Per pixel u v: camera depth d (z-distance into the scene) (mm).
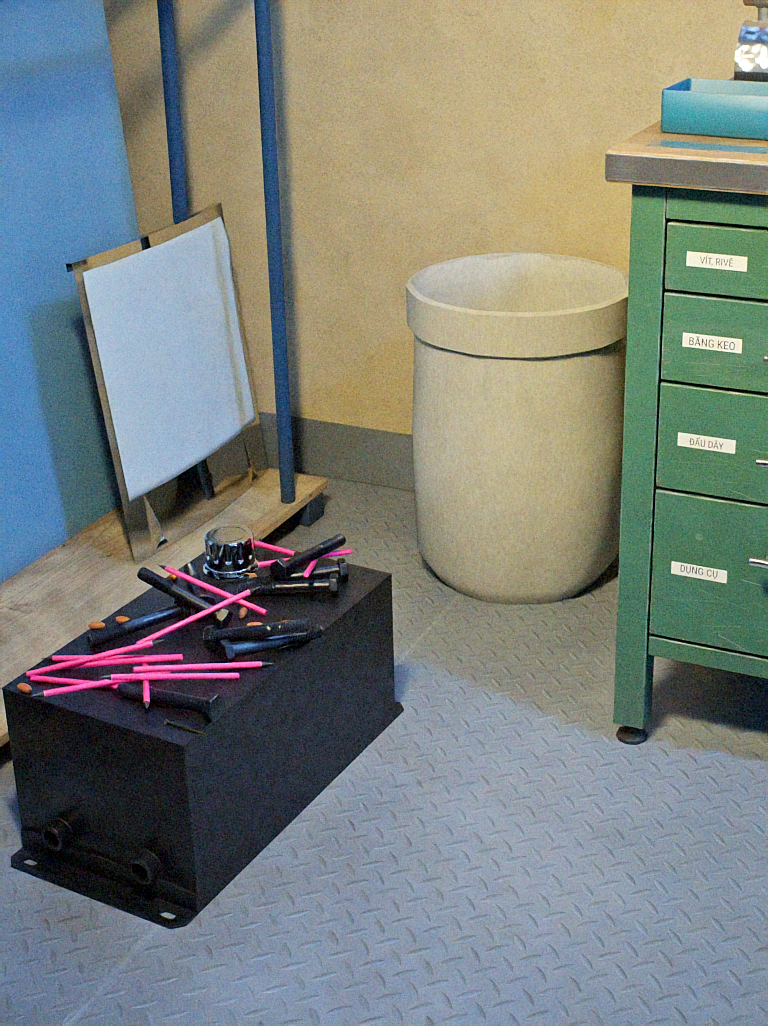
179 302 2628
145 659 1893
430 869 1910
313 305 2956
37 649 2309
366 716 2150
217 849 1852
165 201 3020
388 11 2677
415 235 2808
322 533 2832
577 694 2290
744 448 1929
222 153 2924
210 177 2955
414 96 2712
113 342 2490
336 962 1754
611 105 2564
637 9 2489
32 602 2451
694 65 2481
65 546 2643
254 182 2916
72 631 2359
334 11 2721
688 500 1987
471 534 2493
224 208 2966
